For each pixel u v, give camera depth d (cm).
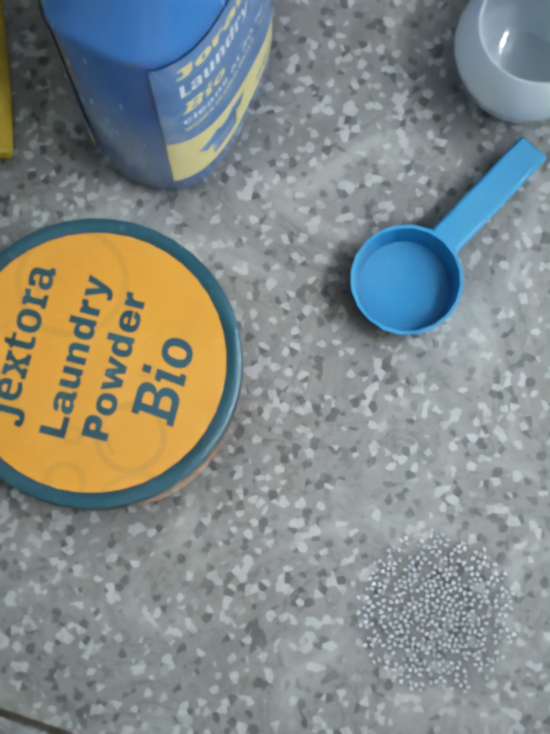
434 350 71.8
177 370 61.0
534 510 70.7
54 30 55.3
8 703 69.3
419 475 70.9
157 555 70.3
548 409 71.4
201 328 61.3
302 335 71.8
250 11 60.9
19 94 73.5
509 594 70.1
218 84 61.9
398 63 73.8
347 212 72.7
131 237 61.8
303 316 72.0
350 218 72.7
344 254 72.4
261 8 63.2
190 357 61.1
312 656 69.7
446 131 73.3
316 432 71.2
